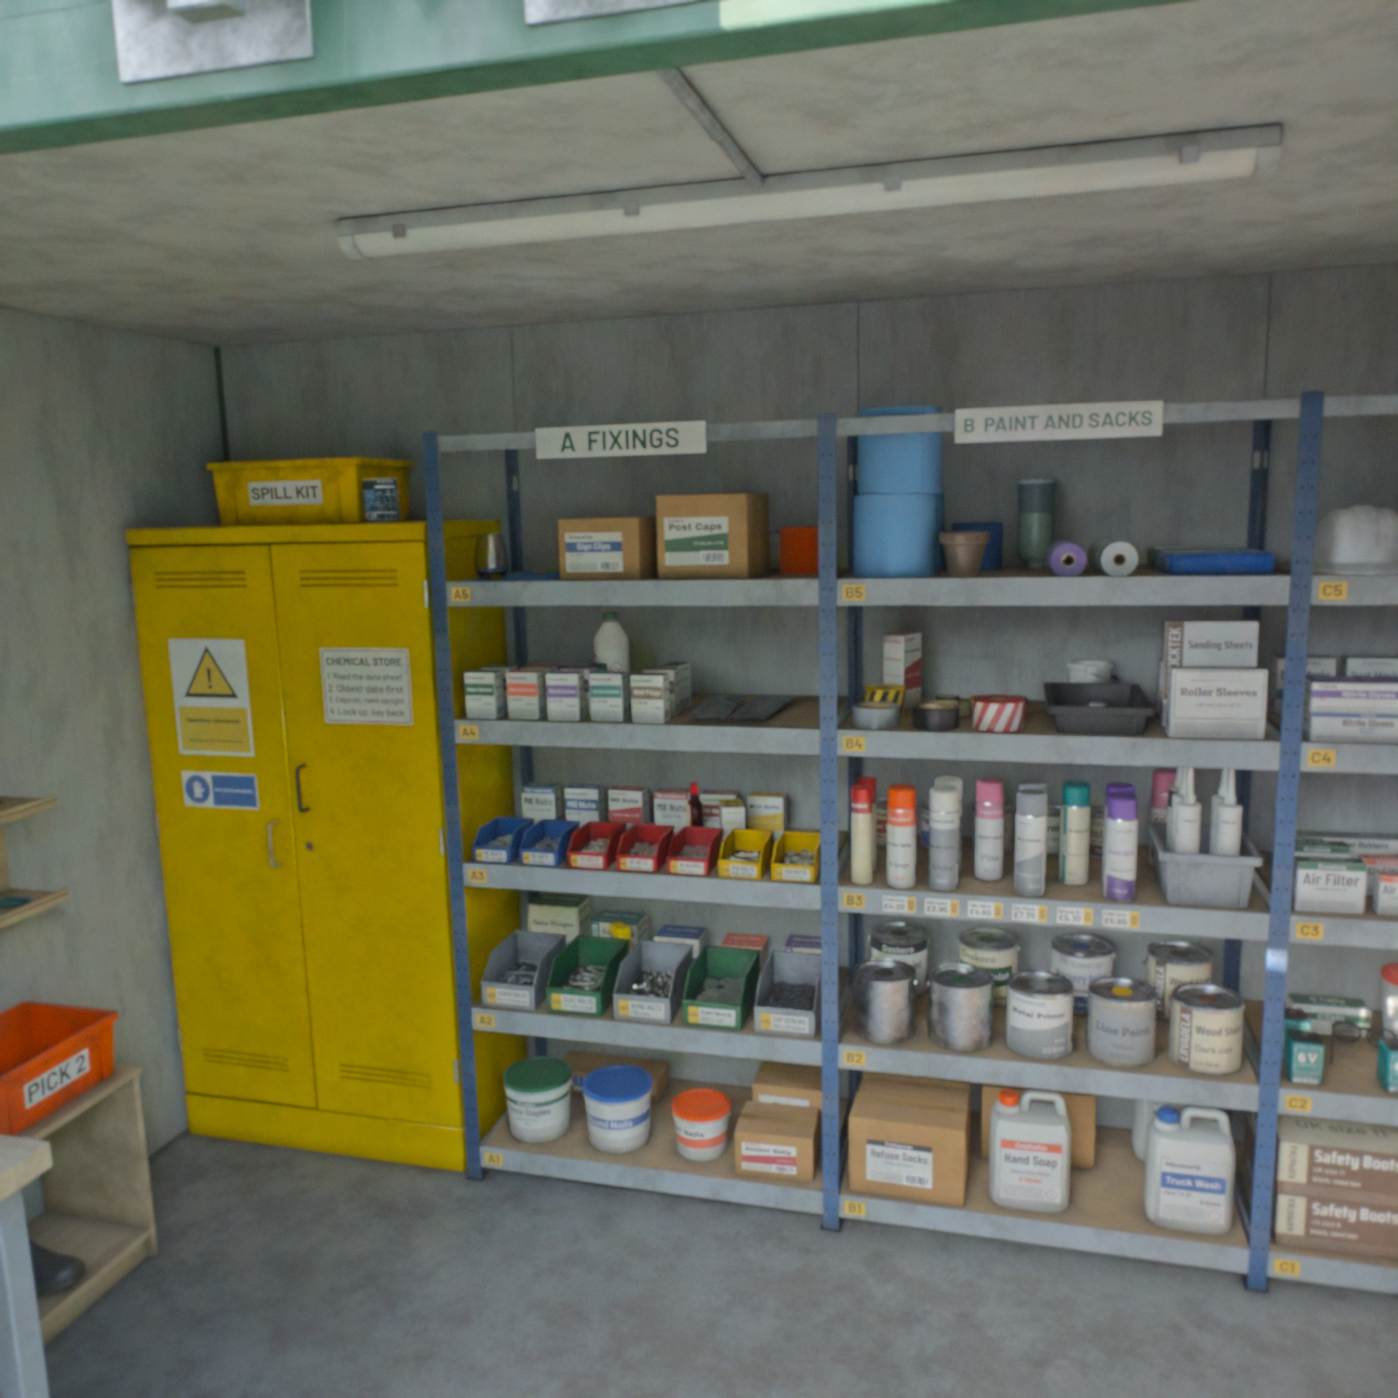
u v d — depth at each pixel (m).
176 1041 3.402
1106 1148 3.053
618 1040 2.967
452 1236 2.909
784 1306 2.625
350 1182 3.155
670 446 2.671
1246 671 2.463
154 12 0.827
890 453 2.569
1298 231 2.301
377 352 3.362
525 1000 3.046
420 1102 3.192
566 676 2.874
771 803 3.108
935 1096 2.949
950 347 2.945
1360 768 2.400
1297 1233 2.627
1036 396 2.911
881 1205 2.850
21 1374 1.705
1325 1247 2.617
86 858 3.054
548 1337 2.546
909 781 3.160
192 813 3.232
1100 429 2.423
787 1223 2.927
